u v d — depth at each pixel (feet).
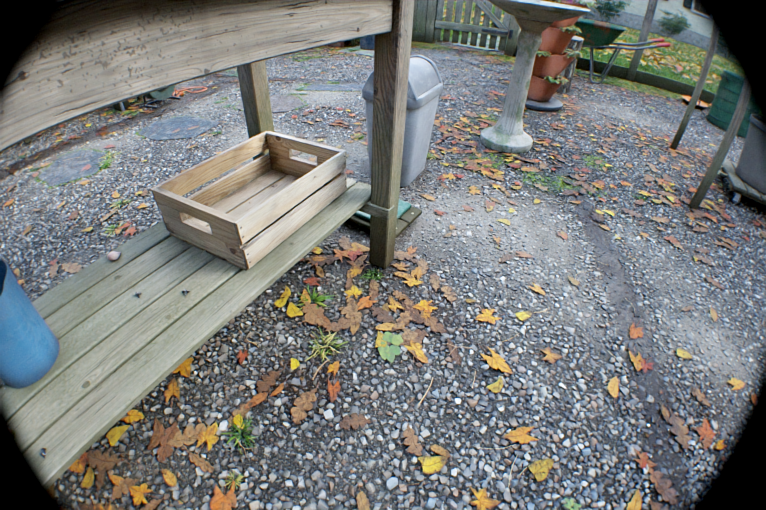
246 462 2.294
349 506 2.116
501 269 3.882
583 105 9.103
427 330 3.211
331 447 2.401
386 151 2.966
